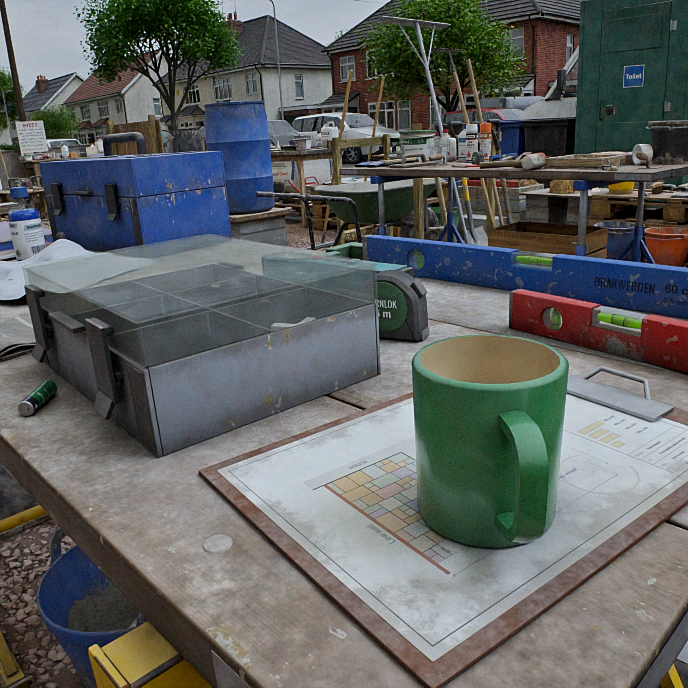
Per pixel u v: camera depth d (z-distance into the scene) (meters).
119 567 0.357
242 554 0.342
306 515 0.367
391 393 0.539
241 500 0.387
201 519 0.376
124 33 27.278
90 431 0.499
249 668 0.267
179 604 0.308
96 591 1.307
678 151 2.777
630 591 0.297
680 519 0.348
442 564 0.319
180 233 1.259
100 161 1.233
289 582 0.318
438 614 0.286
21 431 0.505
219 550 0.345
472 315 0.742
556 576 0.306
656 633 0.271
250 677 0.265
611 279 0.735
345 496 0.384
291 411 0.515
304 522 0.361
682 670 1.006
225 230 1.338
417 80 18.202
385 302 0.656
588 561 0.315
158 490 0.409
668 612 0.282
